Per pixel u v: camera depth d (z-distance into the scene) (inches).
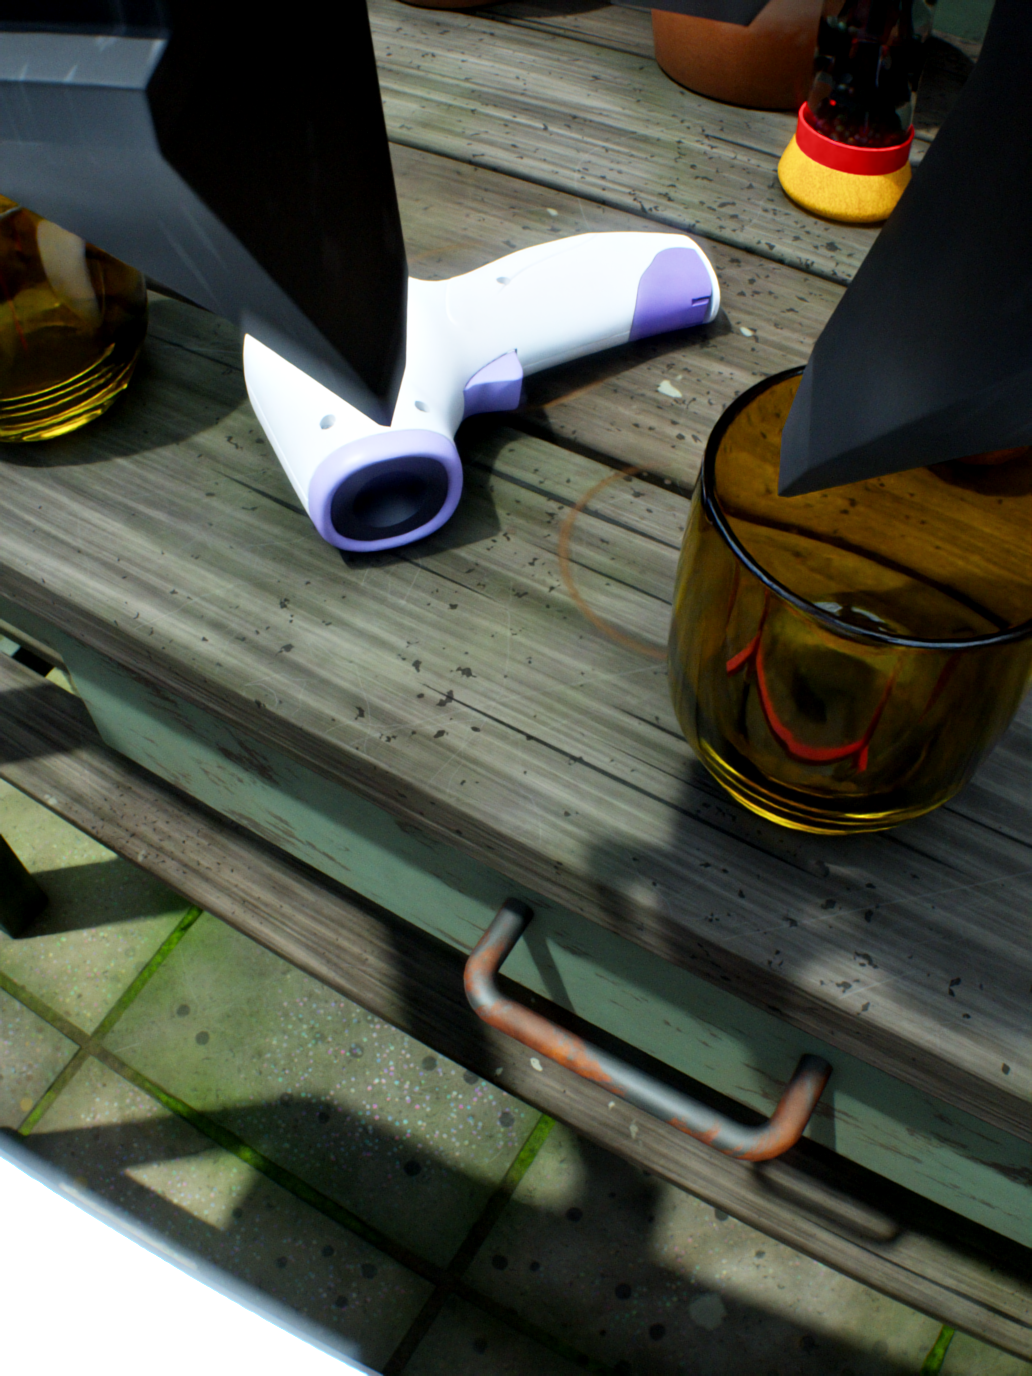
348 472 11.48
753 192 16.90
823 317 15.09
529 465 13.50
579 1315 36.60
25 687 37.06
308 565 12.67
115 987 43.49
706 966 10.62
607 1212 38.61
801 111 16.08
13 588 13.28
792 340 14.80
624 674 11.77
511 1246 38.00
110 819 34.23
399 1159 39.74
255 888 32.92
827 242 16.14
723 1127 12.45
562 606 12.29
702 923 10.22
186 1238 38.07
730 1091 15.10
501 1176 39.36
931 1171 13.63
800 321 15.03
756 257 15.88
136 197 3.34
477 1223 38.50
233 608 12.34
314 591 12.45
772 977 10.08
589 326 13.70
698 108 18.44
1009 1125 9.76
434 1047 30.54
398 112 18.42
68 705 36.63
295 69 3.81
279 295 4.09
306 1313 36.65
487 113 18.34
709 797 10.95
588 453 13.84
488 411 13.32
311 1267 37.56
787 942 10.09
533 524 12.96
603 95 18.69
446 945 31.88
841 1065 12.73
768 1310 36.47
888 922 10.17
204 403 14.24
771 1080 14.10
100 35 2.86
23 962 44.04
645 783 11.05
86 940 44.61
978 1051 9.44
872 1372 35.04
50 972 43.82
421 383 12.23
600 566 12.60
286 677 11.81
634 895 10.42
